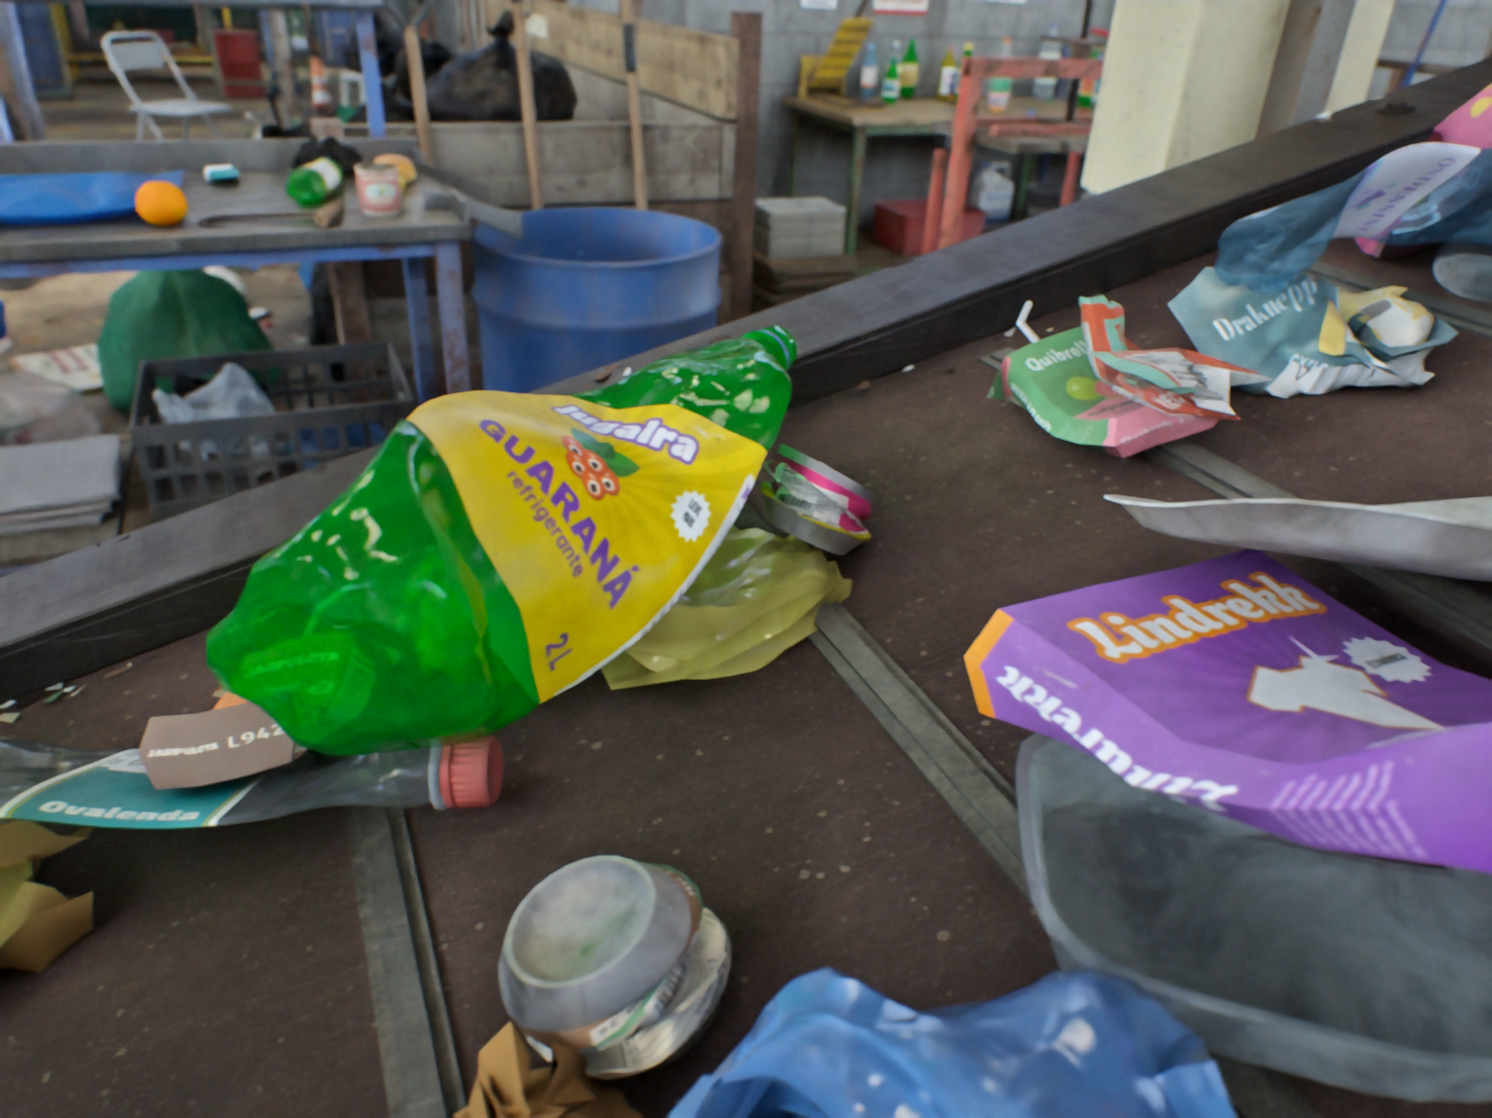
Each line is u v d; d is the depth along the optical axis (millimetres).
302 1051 374
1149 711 325
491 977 385
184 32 11779
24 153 2147
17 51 4355
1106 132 1339
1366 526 339
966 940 361
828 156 4776
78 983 418
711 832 421
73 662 590
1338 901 348
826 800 423
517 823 444
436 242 1982
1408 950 330
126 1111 368
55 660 586
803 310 740
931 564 536
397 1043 364
